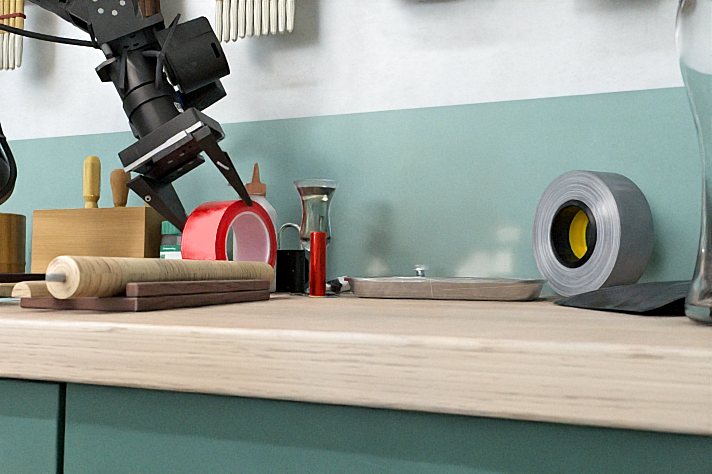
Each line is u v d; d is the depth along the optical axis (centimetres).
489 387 28.1
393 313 44.0
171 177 73.7
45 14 109.8
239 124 95.8
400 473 31.4
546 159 80.6
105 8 68.6
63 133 107.2
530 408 27.4
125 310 43.8
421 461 31.0
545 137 80.8
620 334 30.5
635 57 77.8
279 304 54.2
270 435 33.8
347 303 56.6
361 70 89.8
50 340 36.4
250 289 58.5
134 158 68.7
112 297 44.3
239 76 96.4
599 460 28.4
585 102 79.4
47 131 108.4
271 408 33.9
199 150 71.4
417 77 87.0
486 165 83.1
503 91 83.0
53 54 108.8
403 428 31.4
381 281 65.4
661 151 76.2
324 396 30.6
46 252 89.7
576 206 70.7
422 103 86.6
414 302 59.2
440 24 86.3
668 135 76.0
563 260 72.3
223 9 89.9
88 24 69.0
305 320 37.4
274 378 31.6
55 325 36.4
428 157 85.8
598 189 67.8
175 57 70.6
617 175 69.9
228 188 95.9
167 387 33.7
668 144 76.0
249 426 34.2
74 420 38.2
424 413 31.1
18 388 39.7
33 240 90.6
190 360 33.2
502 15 83.5
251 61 95.8
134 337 34.5
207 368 32.9
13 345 37.3
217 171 96.7
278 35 94.5
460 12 85.4
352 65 90.3
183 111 71.8
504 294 61.9
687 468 27.2
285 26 87.0
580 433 28.7
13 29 73.5
